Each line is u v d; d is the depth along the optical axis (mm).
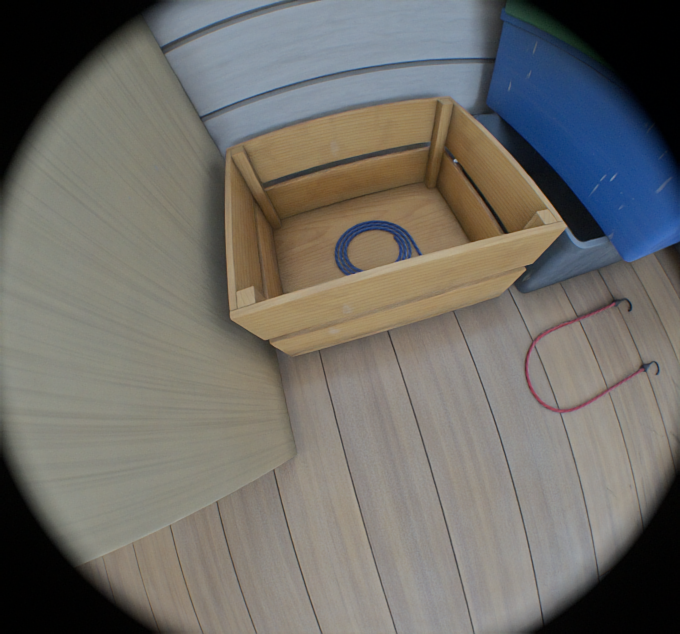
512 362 376
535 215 243
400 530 315
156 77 198
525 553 271
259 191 410
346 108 376
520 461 324
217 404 213
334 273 458
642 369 320
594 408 327
